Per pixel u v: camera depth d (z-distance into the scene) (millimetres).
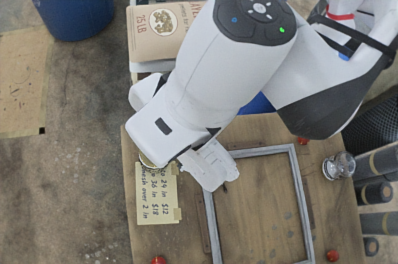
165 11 1253
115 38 1789
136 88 353
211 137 287
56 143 1490
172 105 269
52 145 1481
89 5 1474
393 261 1566
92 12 1550
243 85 205
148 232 640
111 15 1767
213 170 342
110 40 1778
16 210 1313
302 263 664
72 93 1608
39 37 1702
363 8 590
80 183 1442
